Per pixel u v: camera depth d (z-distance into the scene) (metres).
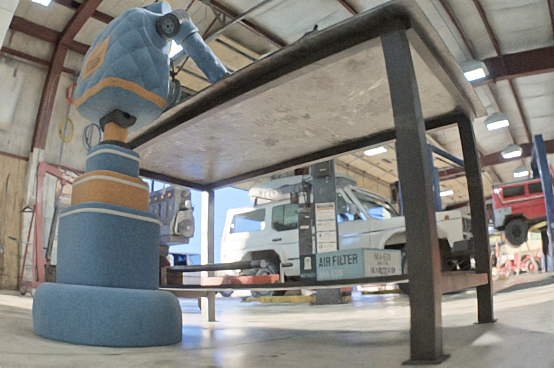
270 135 1.755
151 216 1.353
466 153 1.477
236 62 7.547
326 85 1.332
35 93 5.861
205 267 1.637
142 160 2.006
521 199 10.941
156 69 1.431
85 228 1.162
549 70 7.090
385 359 0.863
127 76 1.322
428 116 1.573
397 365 0.775
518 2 6.072
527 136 12.691
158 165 2.097
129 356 0.902
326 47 1.102
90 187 1.248
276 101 1.441
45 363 0.661
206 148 1.882
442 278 0.870
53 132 6.098
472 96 1.383
